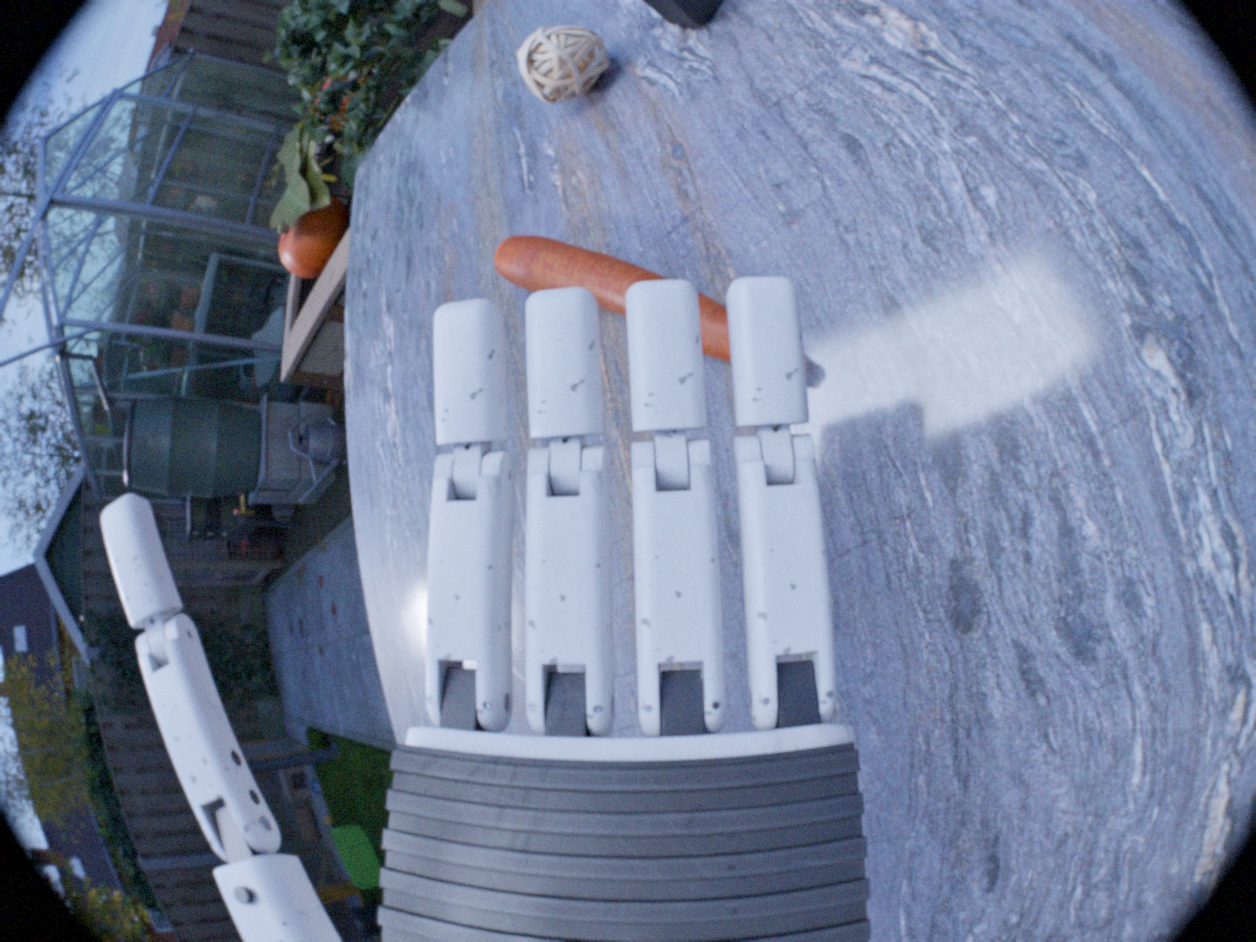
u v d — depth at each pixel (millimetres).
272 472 2138
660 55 224
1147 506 99
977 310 136
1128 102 87
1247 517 72
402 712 355
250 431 2093
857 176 161
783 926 52
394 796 67
